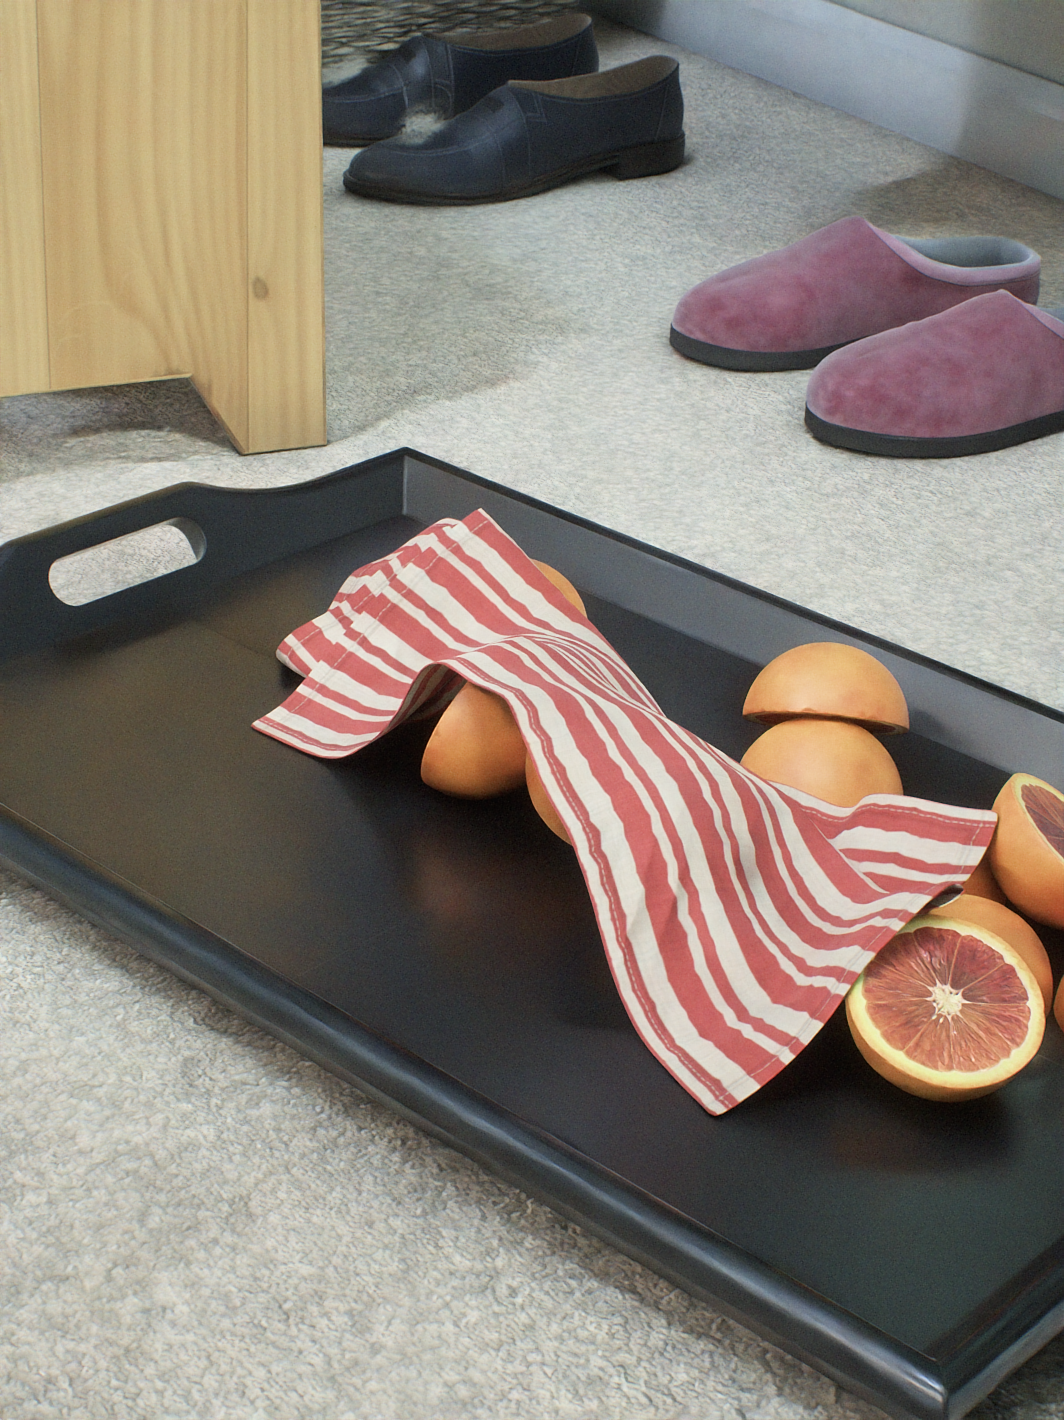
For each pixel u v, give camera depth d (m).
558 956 0.965
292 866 1.015
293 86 1.336
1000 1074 0.871
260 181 1.352
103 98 1.299
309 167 1.360
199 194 1.342
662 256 1.776
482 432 1.469
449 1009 0.931
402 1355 0.785
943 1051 0.875
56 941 0.983
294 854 1.023
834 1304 0.761
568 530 1.270
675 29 2.349
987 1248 0.821
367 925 0.979
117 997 0.951
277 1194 0.852
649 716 1.016
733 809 0.988
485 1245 0.834
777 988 0.928
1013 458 1.468
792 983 0.927
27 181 1.302
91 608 1.197
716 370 1.576
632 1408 0.768
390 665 1.138
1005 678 1.217
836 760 1.052
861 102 2.137
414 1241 0.834
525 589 1.159
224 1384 0.770
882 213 1.893
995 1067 0.873
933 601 1.291
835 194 1.932
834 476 1.432
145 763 1.083
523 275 1.726
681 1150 0.862
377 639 1.146
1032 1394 0.779
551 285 1.709
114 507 1.223
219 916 0.980
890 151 2.050
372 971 0.951
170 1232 0.832
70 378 1.360
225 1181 0.857
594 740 0.989
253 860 1.017
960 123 2.034
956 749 1.124
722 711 1.147
